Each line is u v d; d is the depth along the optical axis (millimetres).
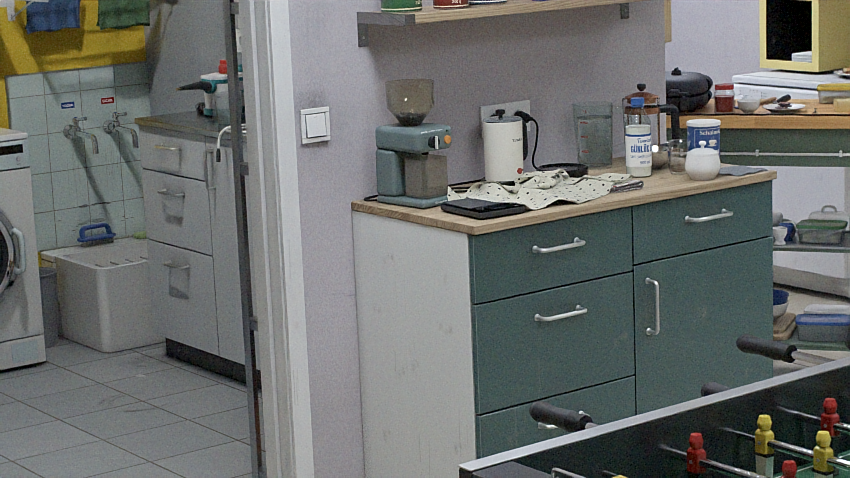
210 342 6422
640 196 4507
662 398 4660
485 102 4817
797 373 3008
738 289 4775
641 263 4565
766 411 2946
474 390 4313
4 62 6992
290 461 4600
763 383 2959
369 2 4557
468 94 4780
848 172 7032
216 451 5628
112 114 7217
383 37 4596
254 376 5133
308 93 4485
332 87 4524
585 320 4467
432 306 4389
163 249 6596
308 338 4579
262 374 4646
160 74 7272
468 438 4352
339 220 4589
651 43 5142
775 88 7217
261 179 4493
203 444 5704
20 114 7052
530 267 4340
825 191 7108
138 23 7071
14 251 6545
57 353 6899
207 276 6370
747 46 7791
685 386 4704
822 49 7269
